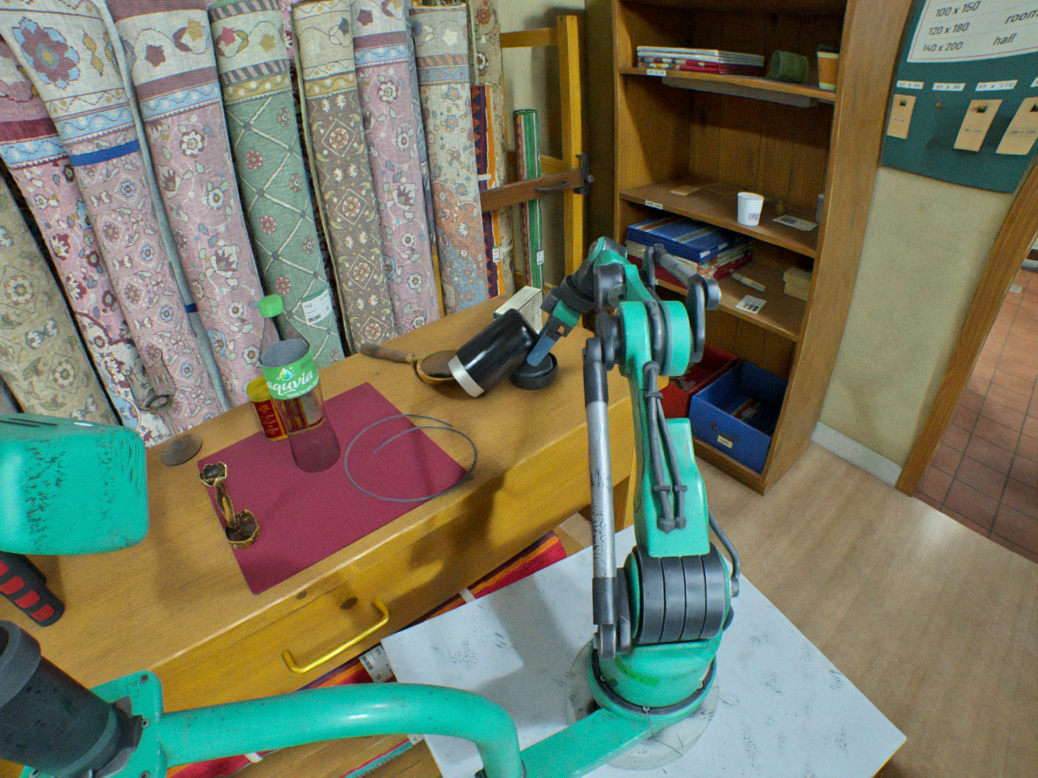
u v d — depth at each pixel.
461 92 0.910
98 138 0.578
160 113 0.626
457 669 0.525
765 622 0.533
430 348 0.976
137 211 0.663
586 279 0.714
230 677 0.564
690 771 0.411
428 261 1.078
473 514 0.724
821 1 0.985
